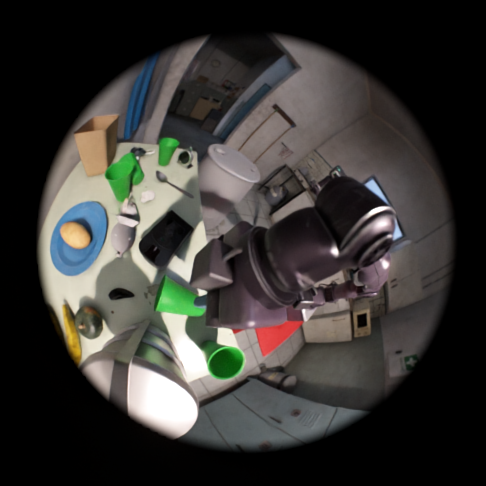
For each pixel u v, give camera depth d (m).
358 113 0.630
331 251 0.051
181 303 0.190
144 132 0.665
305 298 0.138
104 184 0.164
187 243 0.316
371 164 0.942
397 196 0.707
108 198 0.176
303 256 0.058
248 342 0.961
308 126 1.184
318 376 0.595
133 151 0.222
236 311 0.067
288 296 0.078
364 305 0.910
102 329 0.071
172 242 0.243
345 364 0.549
